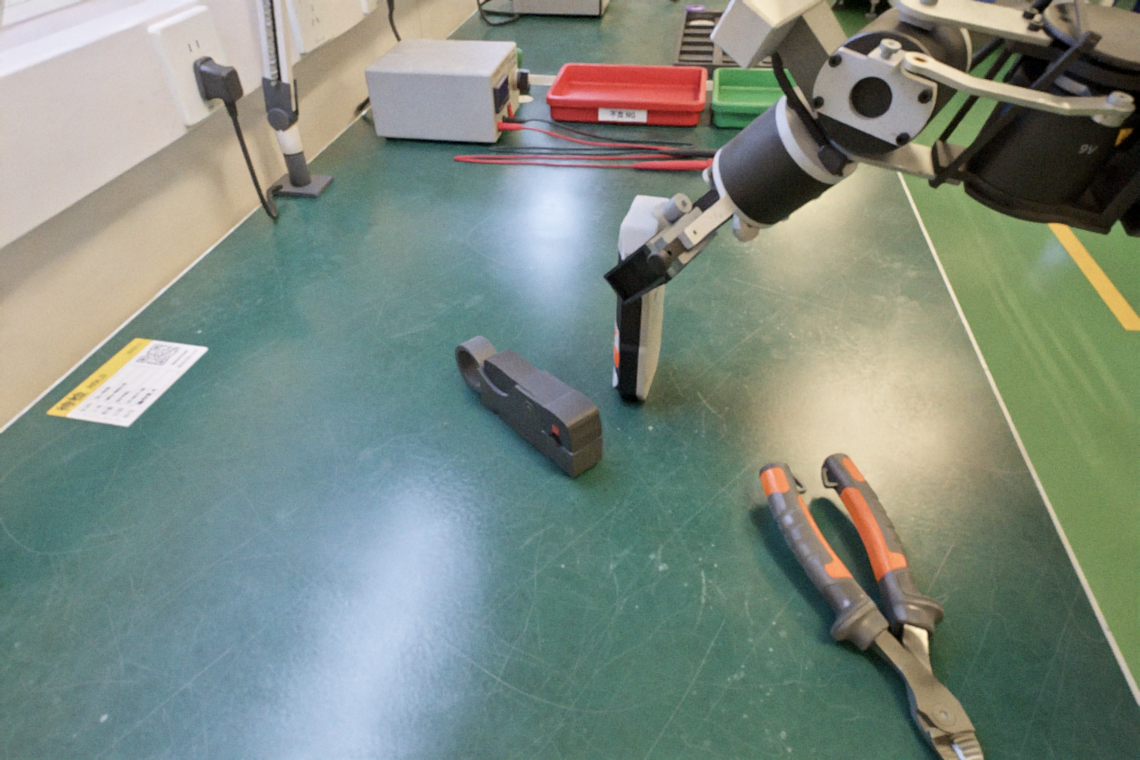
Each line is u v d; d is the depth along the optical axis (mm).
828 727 366
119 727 374
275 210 818
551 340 626
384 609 422
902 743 360
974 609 416
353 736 367
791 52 359
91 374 600
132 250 687
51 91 545
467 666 394
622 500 483
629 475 501
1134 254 2166
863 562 442
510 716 372
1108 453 1540
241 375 596
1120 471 1501
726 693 380
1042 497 480
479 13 1547
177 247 746
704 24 1403
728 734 364
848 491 454
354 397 571
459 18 1533
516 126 962
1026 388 1707
